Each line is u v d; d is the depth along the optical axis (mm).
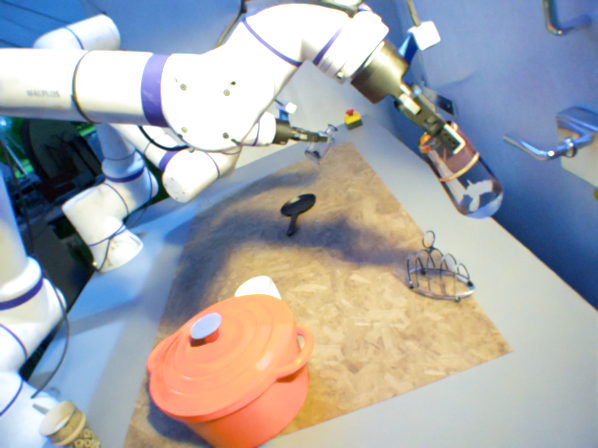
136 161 1576
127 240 1593
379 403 641
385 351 724
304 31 508
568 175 784
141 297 1273
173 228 1689
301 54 541
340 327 821
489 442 522
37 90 463
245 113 422
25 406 852
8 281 862
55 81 458
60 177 5813
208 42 2055
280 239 1239
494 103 995
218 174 1166
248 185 1772
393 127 2306
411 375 660
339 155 1654
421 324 745
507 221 1211
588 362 555
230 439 627
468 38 991
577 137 641
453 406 587
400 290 845
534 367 586
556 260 973
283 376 603
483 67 975
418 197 1138
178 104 425
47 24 7989
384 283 883
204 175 1118
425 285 828
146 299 1249
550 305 666
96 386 964
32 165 5750
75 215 1479
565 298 664
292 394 653
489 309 713
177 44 2049
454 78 1194
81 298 1450
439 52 1228
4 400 814
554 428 501
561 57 661
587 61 600
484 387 592
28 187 6612
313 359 775
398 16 1779
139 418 813
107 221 1533
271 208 1464
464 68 1091
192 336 657
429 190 1147
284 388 633
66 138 6546
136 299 1275
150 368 724
